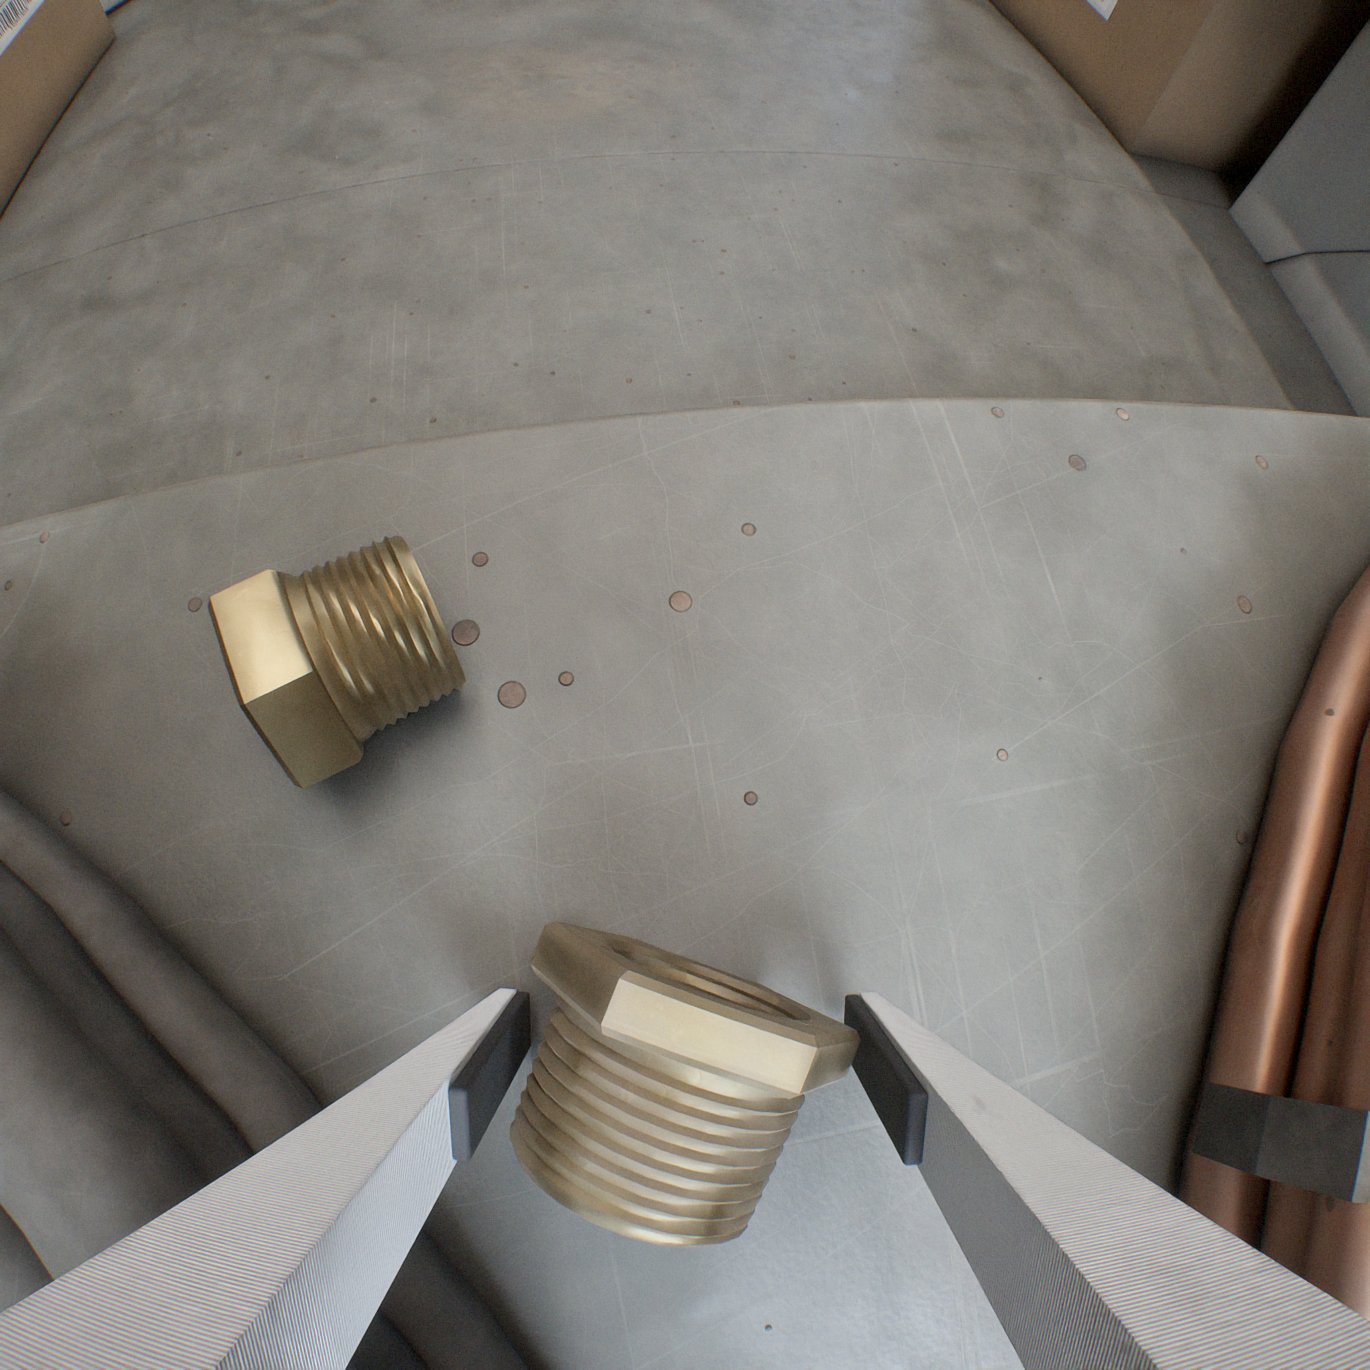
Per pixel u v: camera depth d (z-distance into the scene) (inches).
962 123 21.85
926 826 4.46
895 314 18.16
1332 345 19.51
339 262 17.71
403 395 16.35
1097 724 4.75
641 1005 2.71
